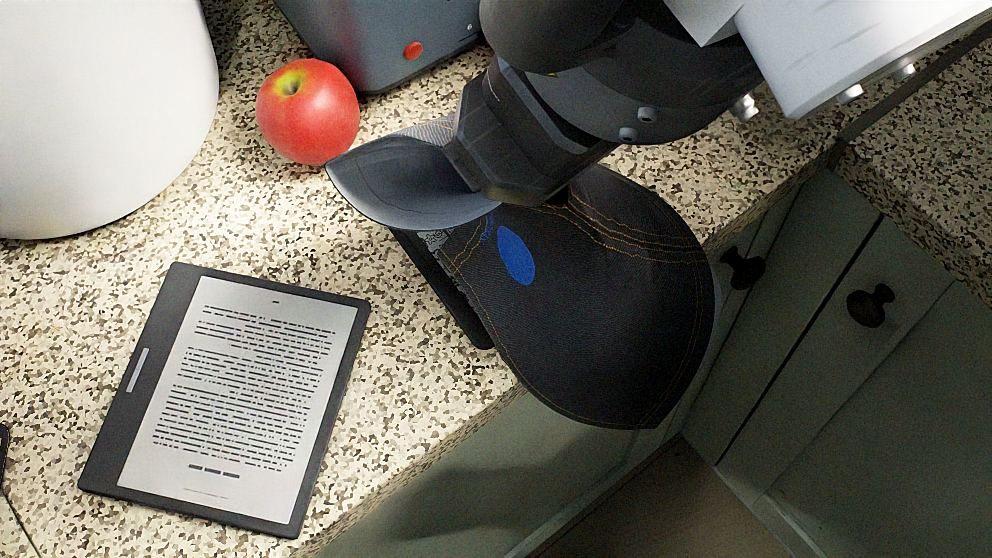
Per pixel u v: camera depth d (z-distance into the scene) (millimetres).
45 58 514
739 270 800
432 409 616
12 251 668
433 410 615
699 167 693
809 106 220
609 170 649
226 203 683
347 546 752
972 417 822
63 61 524
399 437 608
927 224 683
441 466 759
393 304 648
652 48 272
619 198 562
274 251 666
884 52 200
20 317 646
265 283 648
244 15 757
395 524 796
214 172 694
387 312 645
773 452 1175
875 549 1122
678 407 1242
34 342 638
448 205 524
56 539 582
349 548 759
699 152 698
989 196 680
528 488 1039
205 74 667
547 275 569
